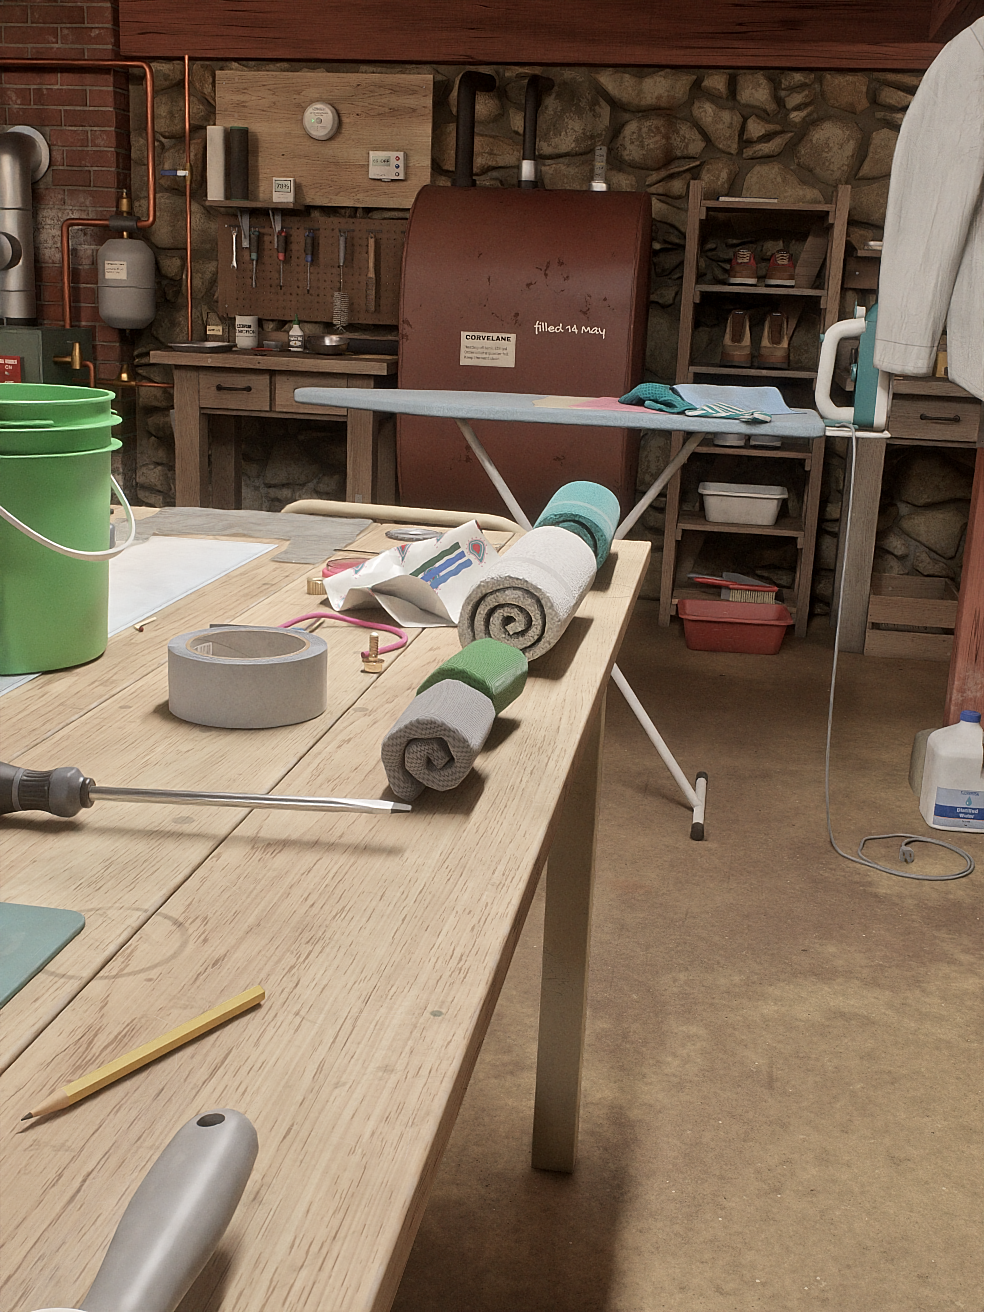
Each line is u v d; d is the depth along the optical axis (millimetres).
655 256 5019
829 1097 2069
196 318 5359
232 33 5027
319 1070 550
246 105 5042
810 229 4922
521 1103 2022
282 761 898
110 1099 525
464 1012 598
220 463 5163
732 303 4989
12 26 5096
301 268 5162
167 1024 579
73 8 5044
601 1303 1630
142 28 5076
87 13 5039
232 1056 558
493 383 4443
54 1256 441
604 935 2558
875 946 2558
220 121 5071
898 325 2749
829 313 4593
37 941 637
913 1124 2010
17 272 5127
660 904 2697
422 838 784
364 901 701
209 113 5165
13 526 1023
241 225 5099
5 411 999
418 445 4535
